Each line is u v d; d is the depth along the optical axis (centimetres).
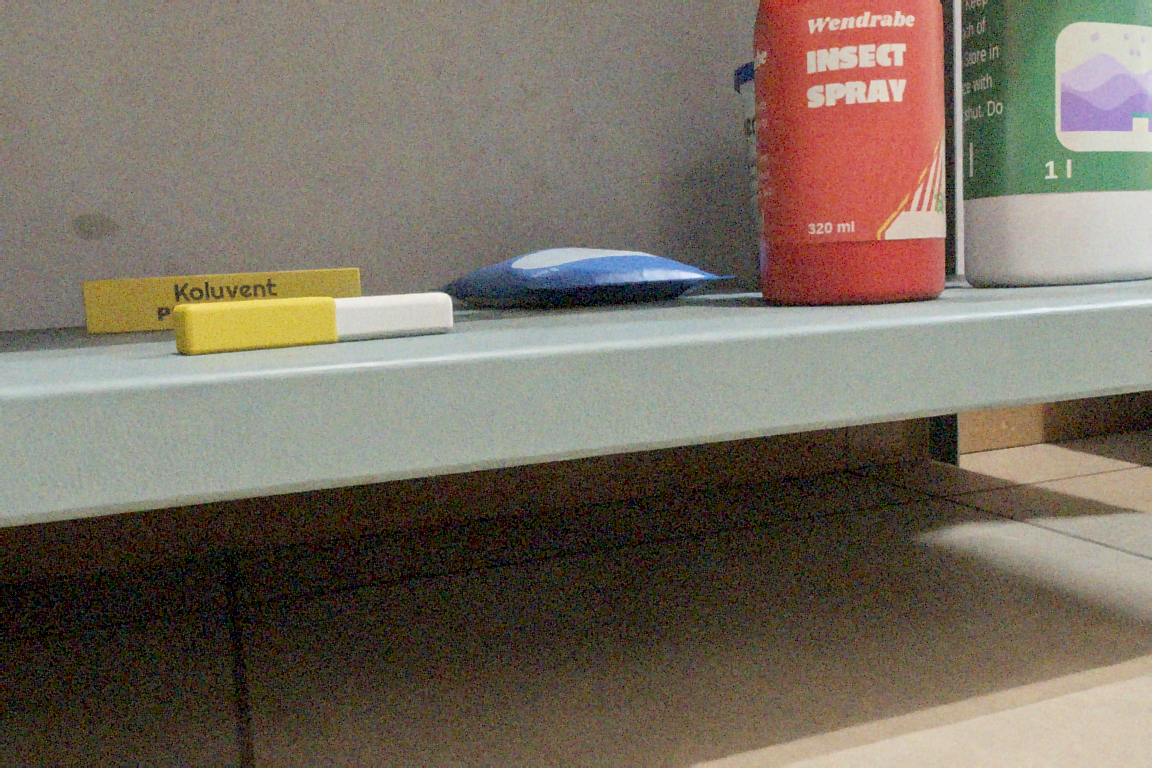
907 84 32.8
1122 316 29.3
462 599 45.7
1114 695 32.8
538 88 59.7
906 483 64.0
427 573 50.0
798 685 34.8
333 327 27.5
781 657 37.3
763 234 35.9
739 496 62.8
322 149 55.7
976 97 41.5
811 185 33.6
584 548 53.0
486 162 59.0
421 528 58.7
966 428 71.8
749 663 36.9
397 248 57.6
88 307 40.7
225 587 49.3
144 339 35.1
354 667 38.4
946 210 67.1
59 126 51.2
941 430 69.4
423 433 22.5
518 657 38.6
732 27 63.7
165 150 53.0
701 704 33.7
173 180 53.2
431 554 53.3
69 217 51.7
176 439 20.7
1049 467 66.5
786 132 34.1
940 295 38.0
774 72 34.3
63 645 42.4
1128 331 29.5
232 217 54.4
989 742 30.1
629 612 42.9
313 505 56.4
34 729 34.3
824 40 32.8
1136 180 41.2
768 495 62.7
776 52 34.1
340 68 55.7
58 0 50.7
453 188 58.4
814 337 25.8
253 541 55.4
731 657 37.5
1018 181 40.3
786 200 34.4
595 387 23.8
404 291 57.9
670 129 62.8
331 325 27.5
